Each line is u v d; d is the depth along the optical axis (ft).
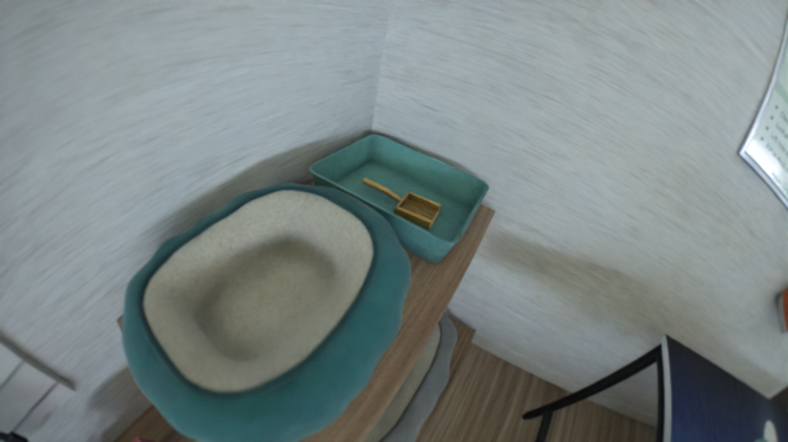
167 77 0.957
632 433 2.725
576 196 2.176
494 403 3.339
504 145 2.335
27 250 0.499
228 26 1.091
